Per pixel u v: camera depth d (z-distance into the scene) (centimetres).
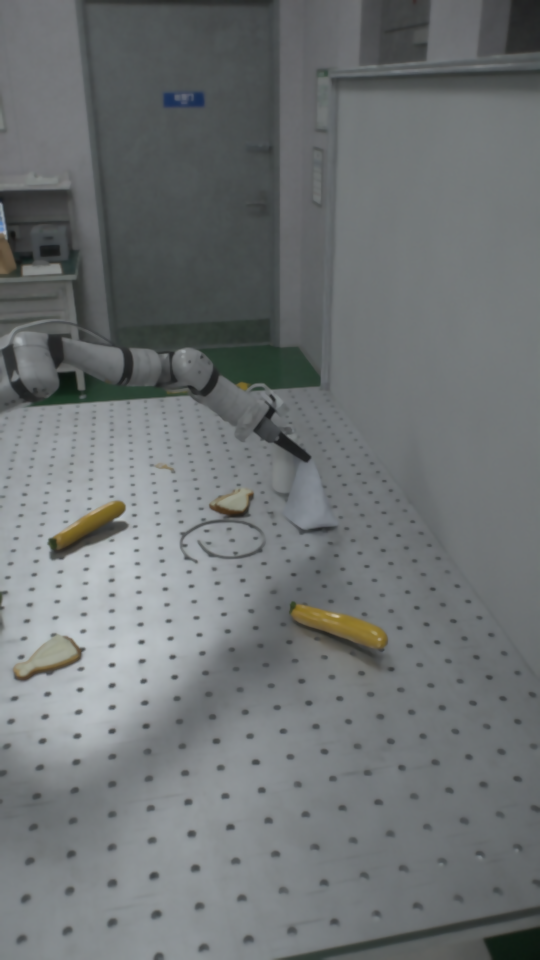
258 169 500.3
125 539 164.2
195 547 161.3
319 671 126.9
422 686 123.7
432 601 144.1
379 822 100.8
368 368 201.5
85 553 159.3
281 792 105.2
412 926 88.3
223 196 503.5
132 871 94.6
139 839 98.7
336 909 90.2
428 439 163.6
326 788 105.8
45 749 112.1
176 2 449.7
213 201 503.7
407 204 163.5
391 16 348.7
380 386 192.8
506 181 120.7
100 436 212.8
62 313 437.0
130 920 89.1
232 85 475.1
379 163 178.7
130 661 129.3
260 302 540.4
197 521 171.0
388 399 187.5
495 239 126.0
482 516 140.5
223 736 114.3
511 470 127.7
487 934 93.1
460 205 137.9
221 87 474.4
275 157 493.6
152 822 100.9
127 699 121.3
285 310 541.1
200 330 540.9
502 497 131.9
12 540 164.0
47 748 112.3
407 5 329.4
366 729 115.4
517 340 121.8
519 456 124.6
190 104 475.2
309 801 103.8
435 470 161.3
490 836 98.9
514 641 132.2
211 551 159.0
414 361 167.7
